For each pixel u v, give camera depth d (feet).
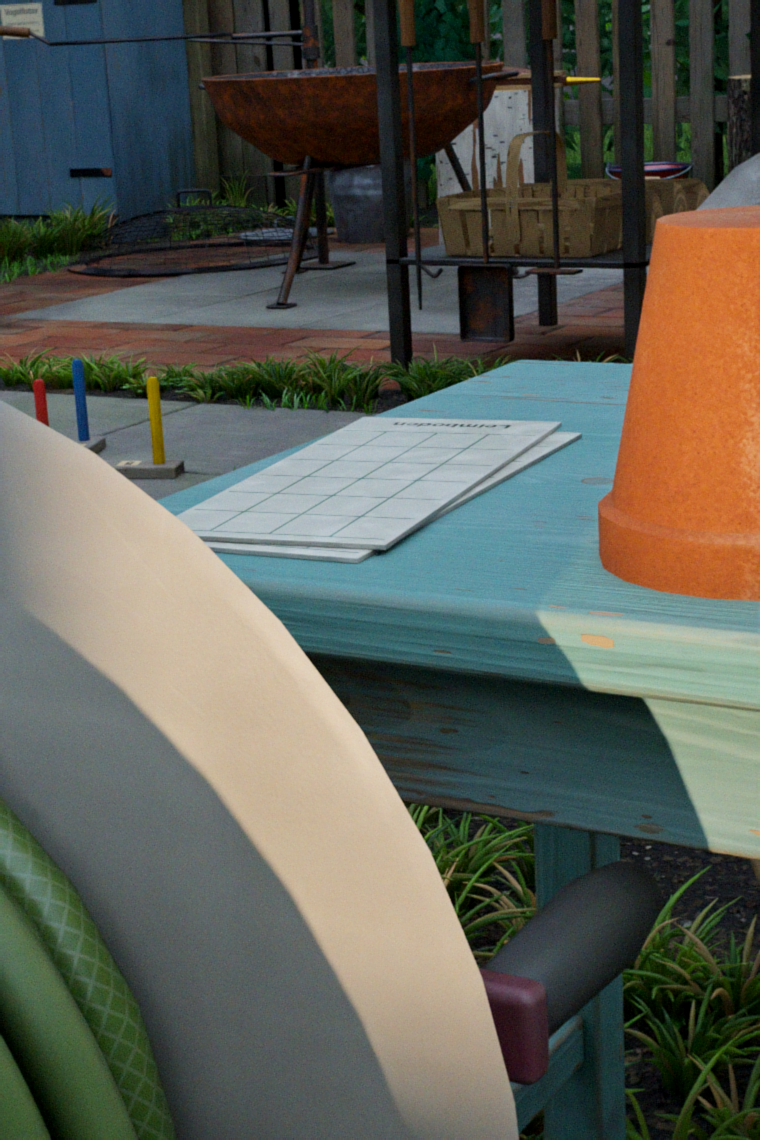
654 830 1.965
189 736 1.514
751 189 9.889
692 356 1.845
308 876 1.489
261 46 20.635
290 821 1.485
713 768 1.916
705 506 1.846
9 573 1.565
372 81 14.298
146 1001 1.607
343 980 1.497
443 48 19.472
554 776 2.006
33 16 19.803
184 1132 1.622
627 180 10.734
